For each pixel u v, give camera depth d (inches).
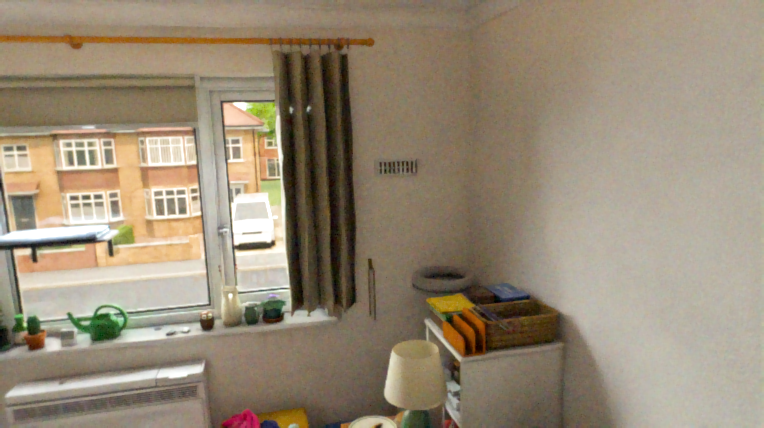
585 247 69.68
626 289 62.24
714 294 49.97
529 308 80.65
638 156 58.76
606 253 65.45
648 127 56.95
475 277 98.52
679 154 52.99
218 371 101.16
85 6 84.79
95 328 94.69
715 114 48.51
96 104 90.56
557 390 76.02
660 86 54.87
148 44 89.18
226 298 99.48
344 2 89.40
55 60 86.33
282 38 90.30
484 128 98.31
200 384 93.98
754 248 45.54
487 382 73.02
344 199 97.71
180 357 99.01
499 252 95.57
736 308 47.71
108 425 91.10
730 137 47.13
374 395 109.81
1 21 83.42
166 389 92.68
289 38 90.59
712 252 49.87
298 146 92.56
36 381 92.19
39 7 83.63
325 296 100.06
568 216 73.09
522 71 82.92
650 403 59.54
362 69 98.32
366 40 93.53
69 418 89.37
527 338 74.34
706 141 49.68
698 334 52.17
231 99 99.56
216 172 101.05
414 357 77.71
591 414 70.90
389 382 72.57
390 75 99.74
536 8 77.61
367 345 107.61
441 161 104.94
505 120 89.75
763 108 43.87
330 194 99.71
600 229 66.30
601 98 64.38
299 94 90.55
